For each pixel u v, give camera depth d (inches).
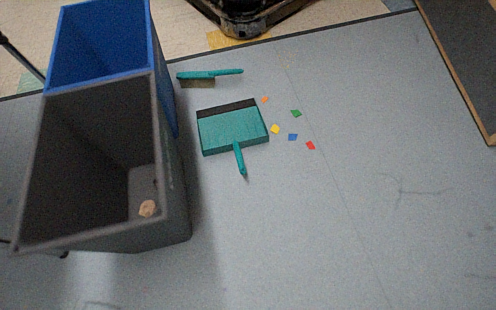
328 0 52.48
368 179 33.30
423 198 31.60
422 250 28.79
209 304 27.70
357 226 30.56
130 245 24.87
